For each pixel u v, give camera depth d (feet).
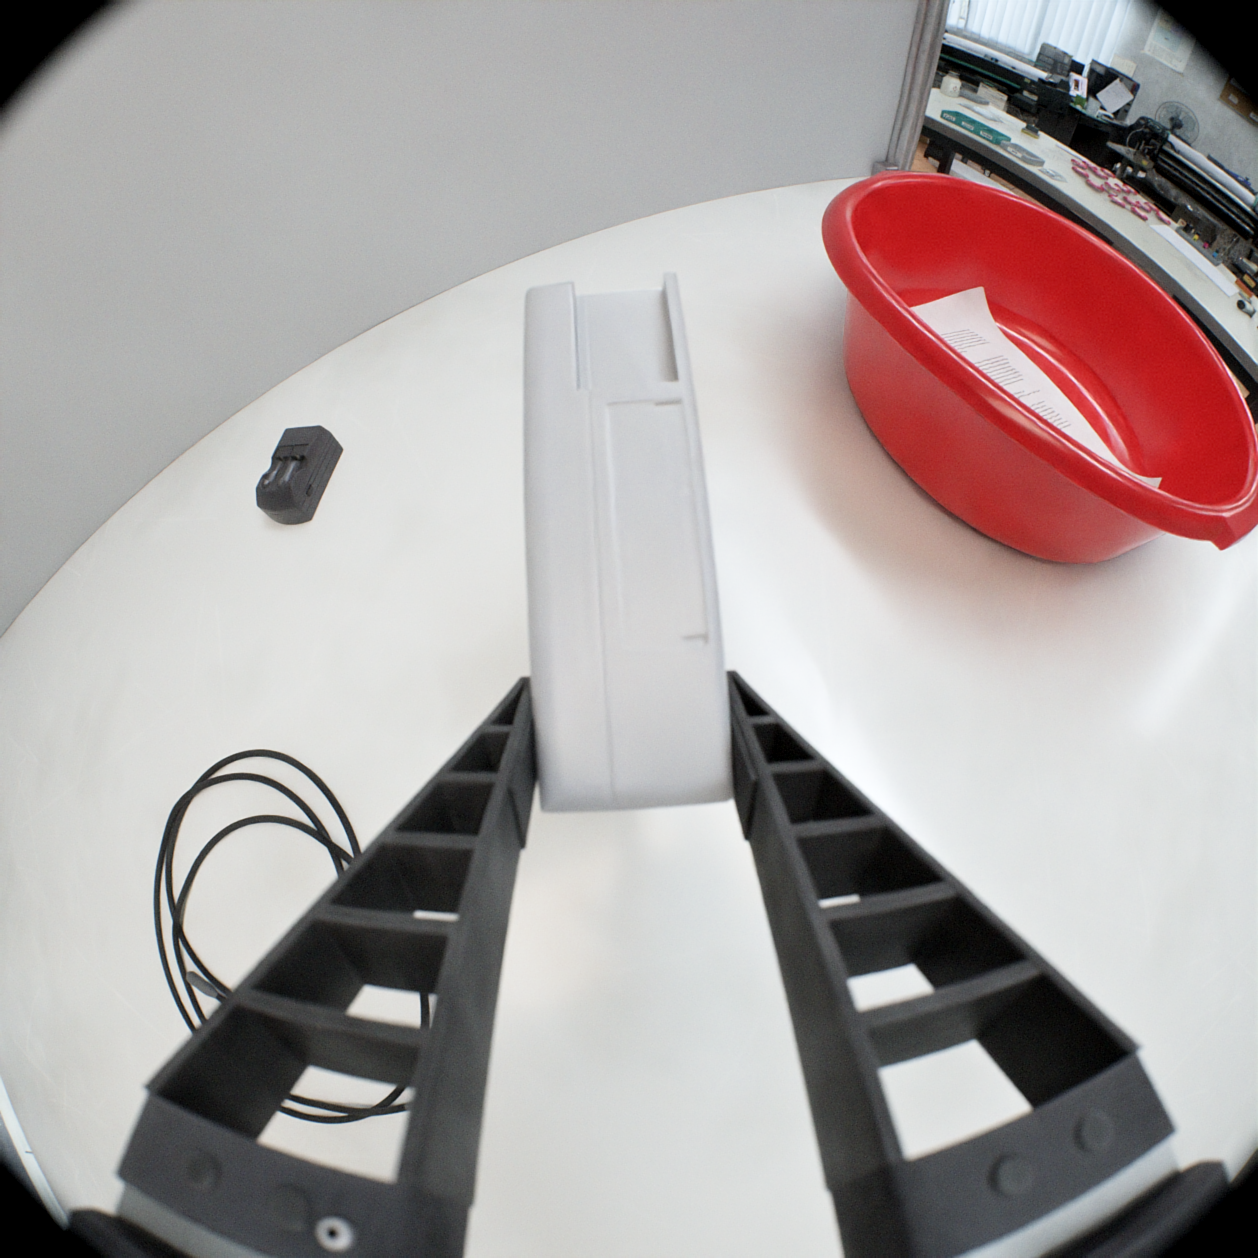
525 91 1.032
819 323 1.364
